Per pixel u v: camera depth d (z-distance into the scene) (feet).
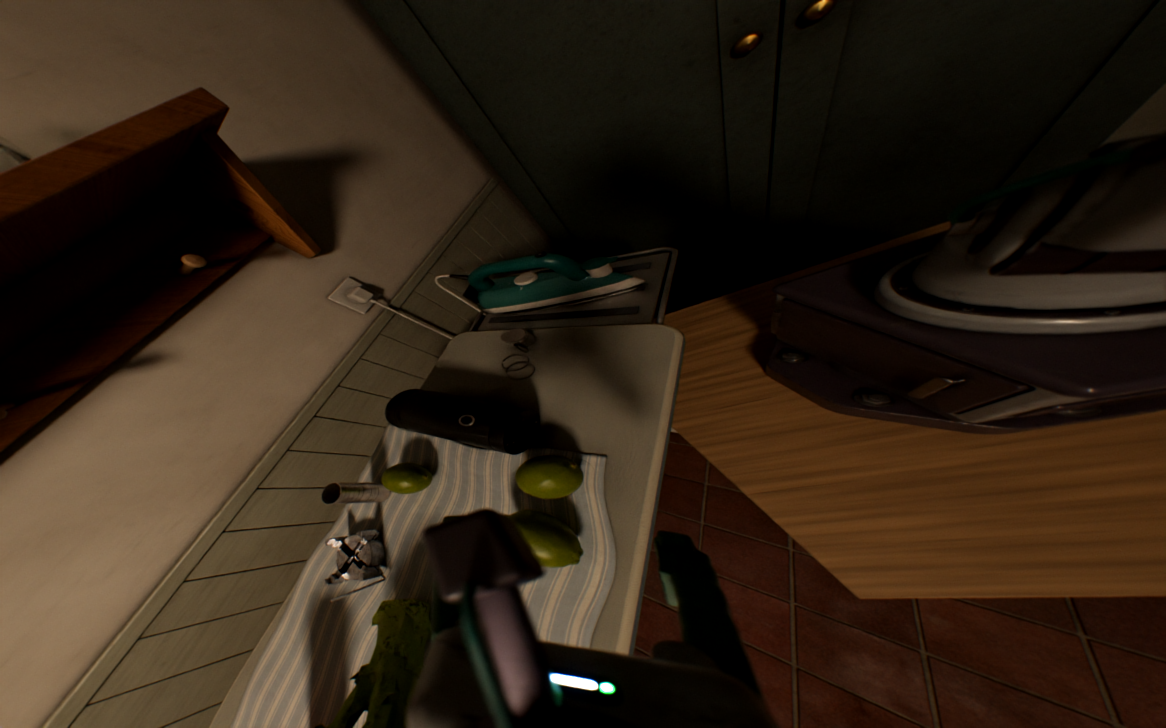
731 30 1.675
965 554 0.841
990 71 1.635
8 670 1.088
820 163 2.260
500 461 1.281
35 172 0.717
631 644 0.778
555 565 0.838
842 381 1.116
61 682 1.174
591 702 0.258
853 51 1.668
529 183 2.972
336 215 1.897
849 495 1.014
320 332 1.845
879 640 1.929
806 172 2.327
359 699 0.783
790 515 1.052
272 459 1.639
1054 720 1.552
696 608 0.399
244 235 1.502
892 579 0.872
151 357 1.328
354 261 1.991
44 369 1.086
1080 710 1.542
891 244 1.459
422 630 0.919
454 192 2.633
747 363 1.436
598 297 1.665
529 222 3.517
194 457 1.439
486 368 1.715
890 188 2.330
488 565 0.256
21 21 1.074
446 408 1.285
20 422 1.053
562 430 1.236
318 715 1.007
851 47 1.655
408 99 2.264
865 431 1.093
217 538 1.481
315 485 1.827
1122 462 0.813
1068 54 1.524
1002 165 2.036
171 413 1.378
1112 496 0.790
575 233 3.558
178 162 1.086
